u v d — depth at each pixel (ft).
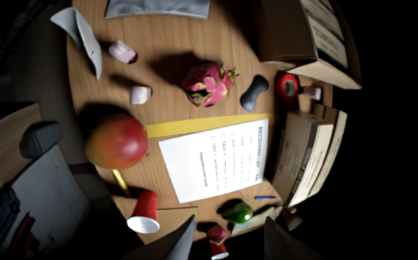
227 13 0.571
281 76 0.767
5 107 2.048
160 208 1.345
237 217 1.207
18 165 1.793
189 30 0.645
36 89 2.456
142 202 1.034
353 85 0.321
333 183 3.239
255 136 1.019
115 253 5.492
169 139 0.987
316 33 0.300
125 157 0.697
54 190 3.062
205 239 1.794
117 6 0.460
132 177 1.133
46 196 2.602
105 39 0.609
